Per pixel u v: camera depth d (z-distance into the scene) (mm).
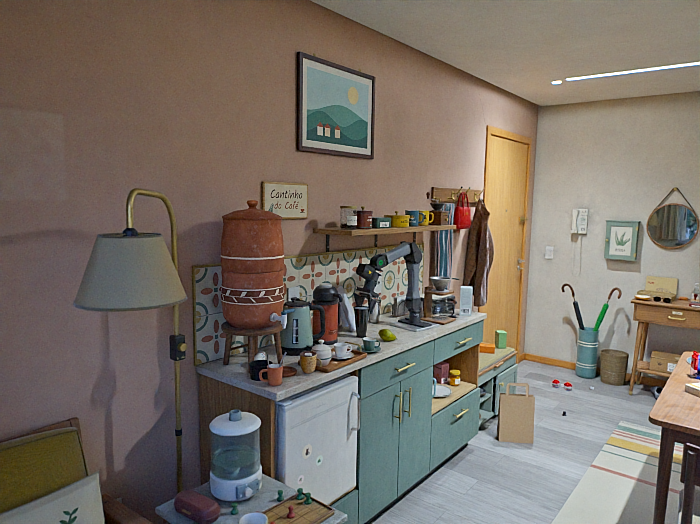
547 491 2836
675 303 4104
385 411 2429
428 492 2805
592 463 3145
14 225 1564
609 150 4593
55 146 1634
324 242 2684
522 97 4503
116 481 1896
